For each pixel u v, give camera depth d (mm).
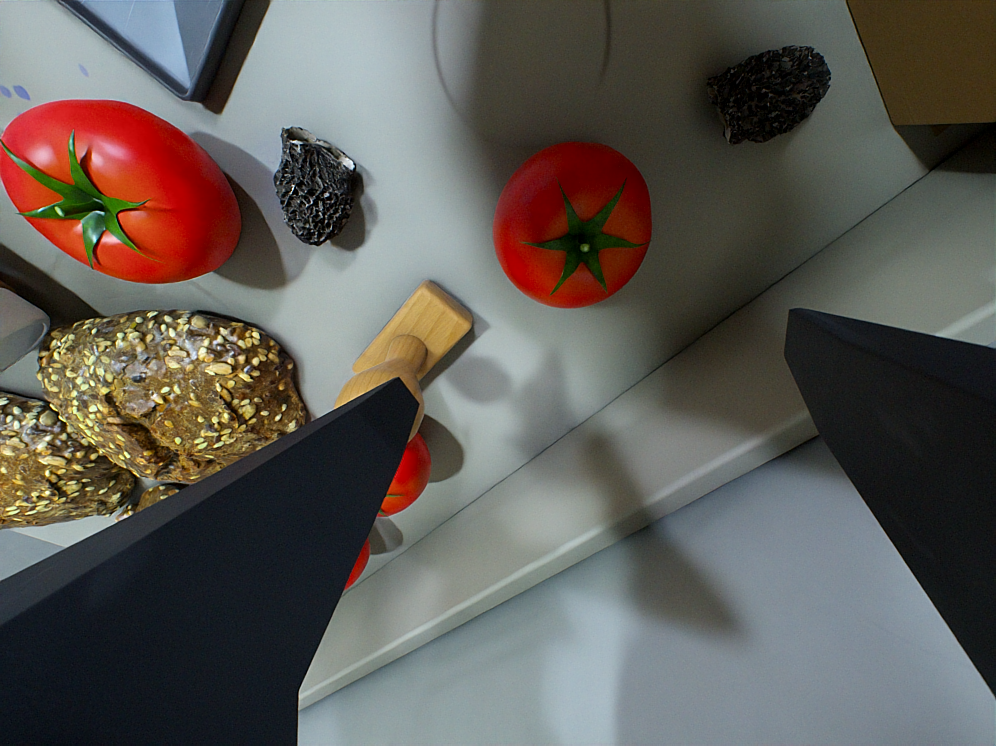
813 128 140
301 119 135
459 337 168
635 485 163
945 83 114
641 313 181
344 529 69
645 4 120
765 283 174
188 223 119
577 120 137
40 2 117
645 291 175
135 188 109
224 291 171
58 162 104
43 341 162
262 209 152
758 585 125
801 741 98
